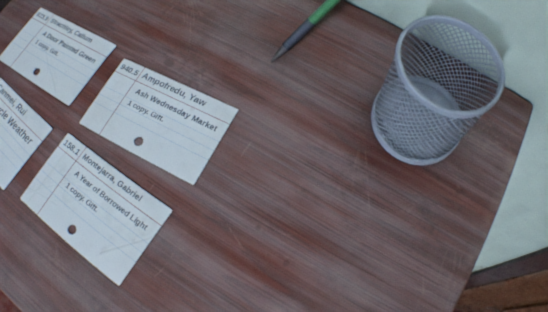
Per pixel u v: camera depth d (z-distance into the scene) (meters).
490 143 0.366
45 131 0.371
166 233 0.338
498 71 0.287
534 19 0.306
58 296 0.316
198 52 0.402
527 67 0.354
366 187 0.352
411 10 0.388
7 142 0.367
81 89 0.388
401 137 0.365
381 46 0.404
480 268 0.837
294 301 0.318
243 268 0.328
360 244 0.334
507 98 0.384
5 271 0.322
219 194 0.350
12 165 0.358
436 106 0.270
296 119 0.375
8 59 0.404
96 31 0.414
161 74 0.393
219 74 0.392
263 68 0.394
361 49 0.402
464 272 0.323
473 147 0.364
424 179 0.354
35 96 0.387
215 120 0.373
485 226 0.337
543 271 0.654
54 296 0.316
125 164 0.360
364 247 0.333
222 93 0.385
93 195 0.348
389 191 0.350
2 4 1.437
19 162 0.359
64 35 0.412
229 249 0.333
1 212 0.342
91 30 0.415
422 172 0.356
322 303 0.317
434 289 0.319
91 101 0.383
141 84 0.388
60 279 0.322
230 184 0.353
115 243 0.333
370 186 0.352
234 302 0.318
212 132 0.369
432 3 0.365
